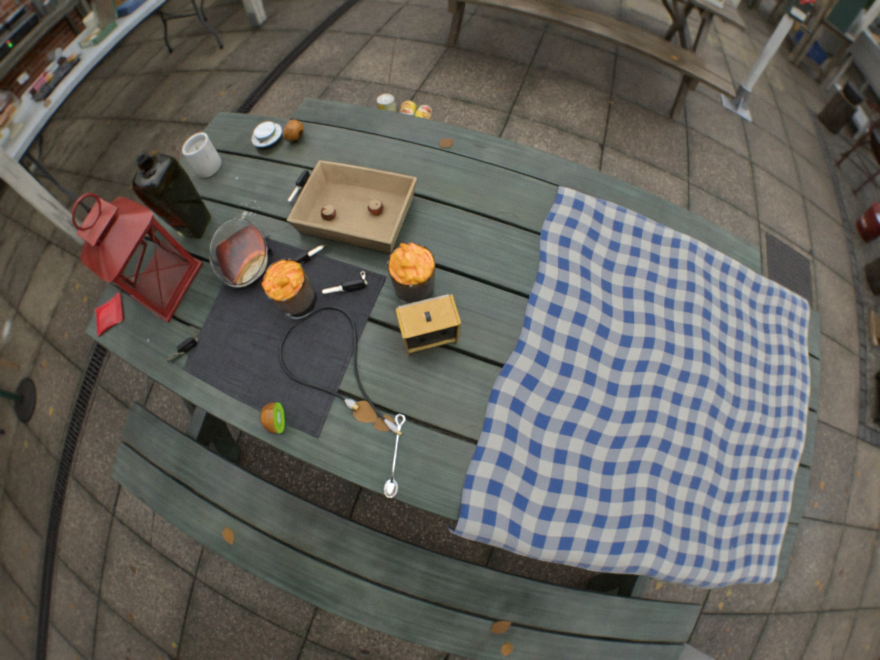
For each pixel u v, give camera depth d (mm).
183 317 764
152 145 1884
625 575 970
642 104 1998
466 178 872
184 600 1174
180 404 1433
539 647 819
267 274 693
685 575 610
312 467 1383
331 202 842
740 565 602
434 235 825
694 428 708
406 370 740
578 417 716
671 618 825
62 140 2002
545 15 1597
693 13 2594
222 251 769
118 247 561
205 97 1998
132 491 909
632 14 2415
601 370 744
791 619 1102
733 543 627
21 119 1110
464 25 2201
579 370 743
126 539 1231
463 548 1305
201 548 1257
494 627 839
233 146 910
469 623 845
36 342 1489
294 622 1188
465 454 696
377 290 786
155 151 1863
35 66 1807
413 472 685
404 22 2204
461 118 1888
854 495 1281
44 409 1379
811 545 1224
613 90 2022
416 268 694
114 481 1309
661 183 1803
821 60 2344
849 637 988
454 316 664
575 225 839
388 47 2099
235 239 775
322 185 847
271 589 1227
